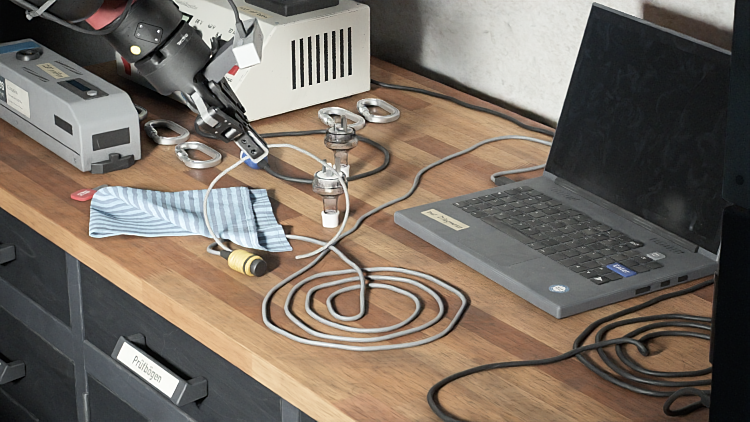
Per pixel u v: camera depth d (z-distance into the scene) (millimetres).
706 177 2112
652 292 2053
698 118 2131
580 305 1996
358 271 2089
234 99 2094
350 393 1836
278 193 2335
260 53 2034
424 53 2871
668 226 2154
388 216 2262
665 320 1986
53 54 2585
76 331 2335
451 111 2622
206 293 2057
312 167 2419
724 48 2325
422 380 1861
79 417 2389
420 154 2461
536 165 2421
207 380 2077
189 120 2593
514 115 2604
